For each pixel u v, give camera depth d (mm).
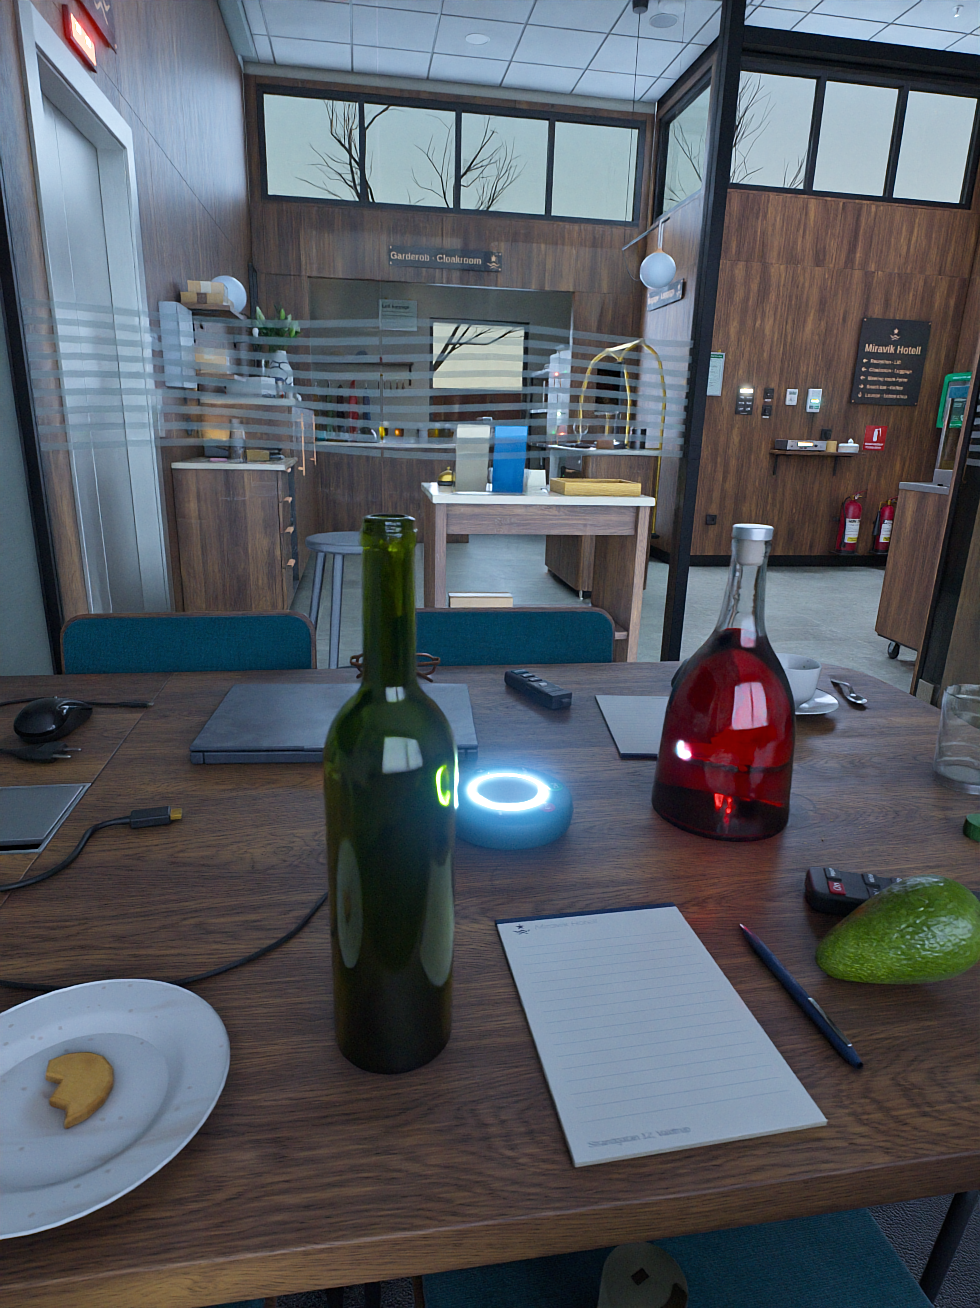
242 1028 489
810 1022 508
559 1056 470
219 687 1105
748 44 2034
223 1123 422
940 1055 483
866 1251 640
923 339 6314
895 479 6659
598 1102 439
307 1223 371
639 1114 432
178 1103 417
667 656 2519
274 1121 425
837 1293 608
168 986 499
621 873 672
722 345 6085
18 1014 473
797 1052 483
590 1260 628
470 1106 438
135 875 648
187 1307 359
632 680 1189
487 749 921
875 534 6648
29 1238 360
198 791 797
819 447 6207
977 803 820
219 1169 396
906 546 3788
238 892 629
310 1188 388
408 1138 417
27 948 555
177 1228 367
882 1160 412
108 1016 479
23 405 2014
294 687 1044
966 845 735
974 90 5850
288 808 768
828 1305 599
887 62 2105
